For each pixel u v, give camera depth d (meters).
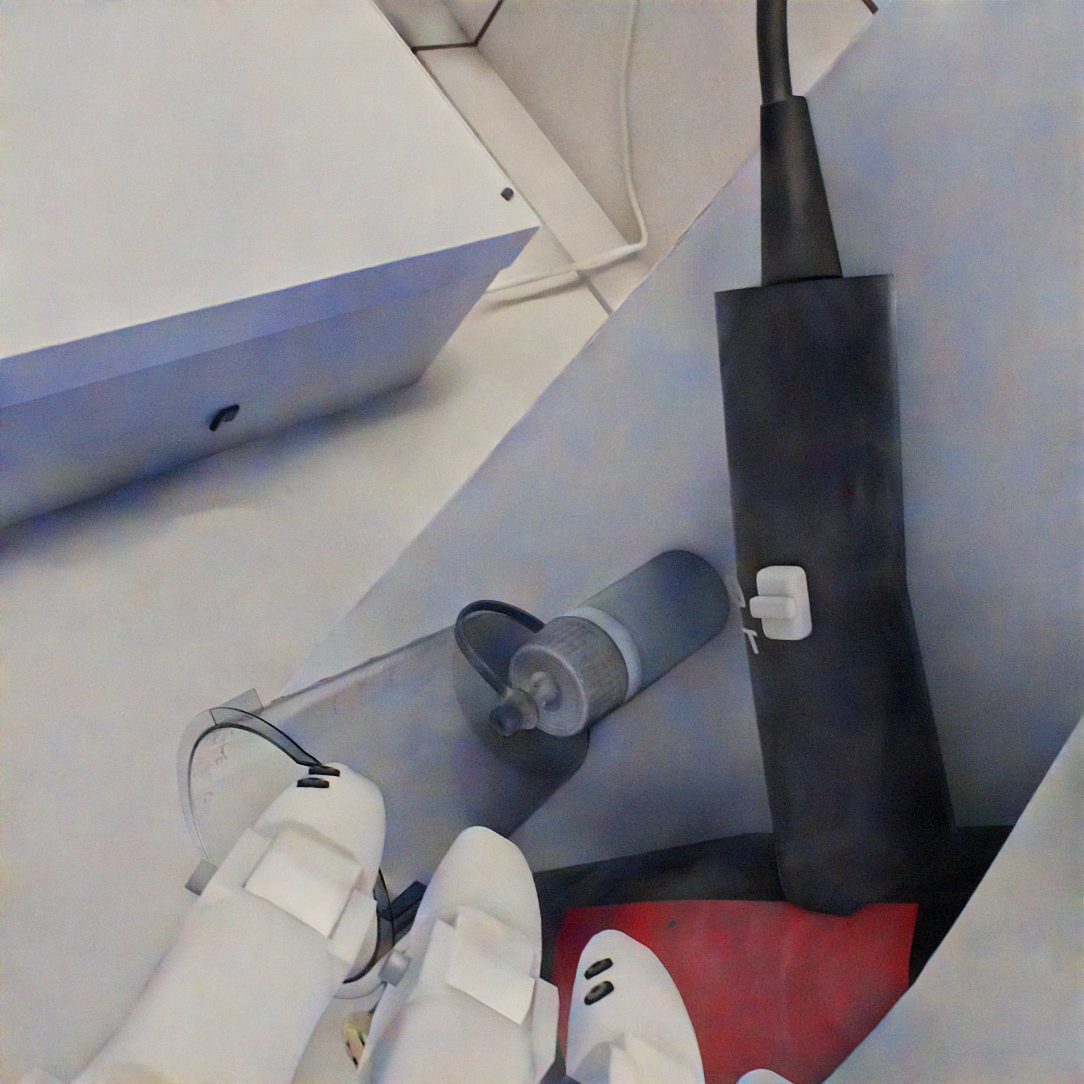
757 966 0.249
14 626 0.729
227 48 0.792
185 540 0.819
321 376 0.864
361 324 0.829
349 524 0.898
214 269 0.680
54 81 0.699
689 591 0.291
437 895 0.131
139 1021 0.085
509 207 0.855
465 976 0.115
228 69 0.782
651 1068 0.120
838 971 0.236
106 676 0.743
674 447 0.297
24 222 0.630
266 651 0.809
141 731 0.737
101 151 0.685
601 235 1.240
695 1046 0.128
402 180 0.806
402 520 0.927
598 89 1.219
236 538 0.841
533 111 1.278
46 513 0.776
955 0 0.222
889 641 0.238
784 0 0.237
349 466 0.926
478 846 0.145
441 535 0.363
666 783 0.339
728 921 0.260
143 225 0.669
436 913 0.127
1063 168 0.220
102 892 0.679
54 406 0.664
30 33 0.711
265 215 0.721
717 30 1.117
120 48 0.742
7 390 0.614
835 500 0.232
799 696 0.240
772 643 0.242
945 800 0.247
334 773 0.139
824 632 0.236
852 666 0.236
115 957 0.666
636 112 1.200
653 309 0.287
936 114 0.231
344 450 0.931
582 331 1.159
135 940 0.675
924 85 0.231
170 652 0.773
